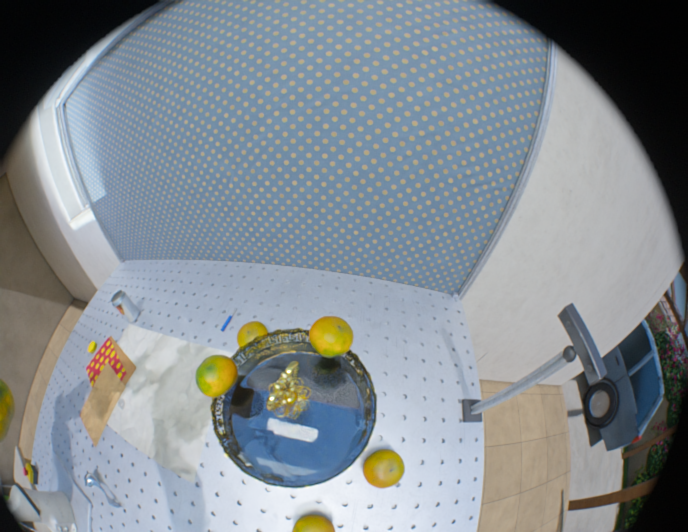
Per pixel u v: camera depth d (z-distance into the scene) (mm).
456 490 310
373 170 386
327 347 342
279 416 303
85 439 278
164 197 475
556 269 448
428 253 539
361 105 261
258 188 461
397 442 385
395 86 207
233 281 637
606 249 244
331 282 642
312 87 235
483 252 472
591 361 119
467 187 351
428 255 544
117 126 203
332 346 341
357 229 529
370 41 120
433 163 334
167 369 452
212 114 276
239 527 265
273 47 140
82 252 792
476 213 396
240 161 395
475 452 356
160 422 371
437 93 193
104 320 530
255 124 312
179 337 510
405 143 314
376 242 551
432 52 108
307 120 304
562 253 390
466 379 466
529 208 350
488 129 214
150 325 528
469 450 361
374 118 281
